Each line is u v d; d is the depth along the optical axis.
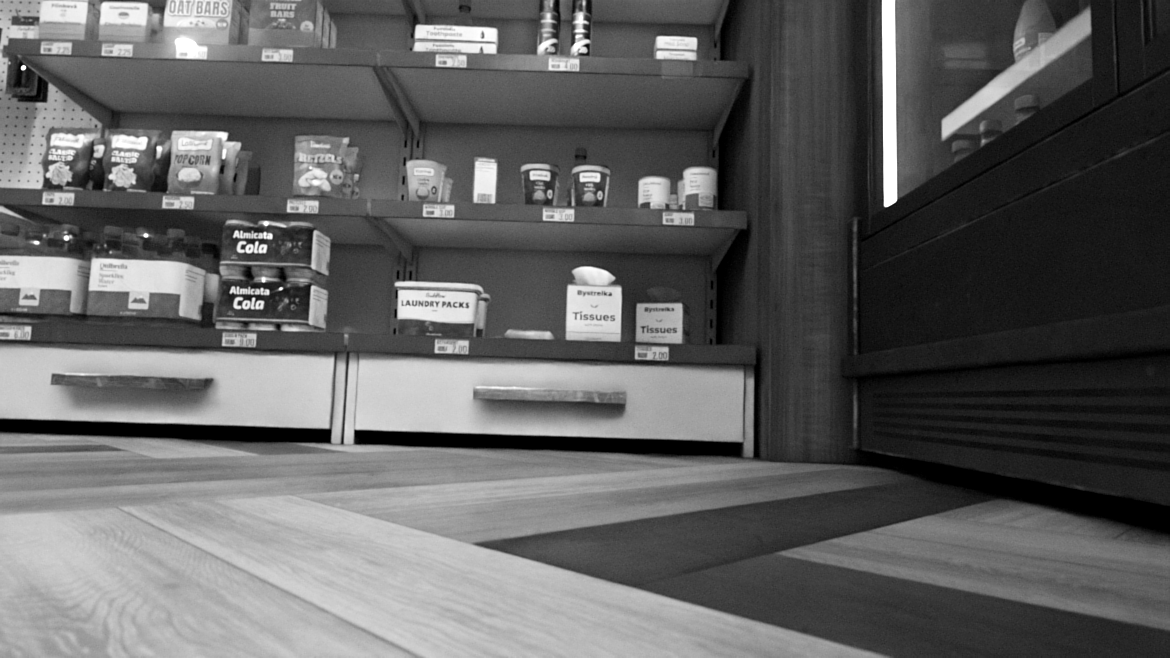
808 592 0.415
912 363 1.061
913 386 1.104
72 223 1.783
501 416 1.450
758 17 1.579
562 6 1.918
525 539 0.543
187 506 0.644
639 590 0.408
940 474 1.213
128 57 1.609
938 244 1.040
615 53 1.984
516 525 0.602
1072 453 0.743
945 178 1.034
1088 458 0.719
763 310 1.452
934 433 1.034
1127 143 0.684
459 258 1.926
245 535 0.525
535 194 1.620
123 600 0.357
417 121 1.926
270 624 0.328
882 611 0.381
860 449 1.308
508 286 1.919
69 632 0.309
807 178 1.416
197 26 1.627
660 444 1.809
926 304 1.071
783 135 1.425
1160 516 0.783
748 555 0.512
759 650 0.314
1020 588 0.441
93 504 0.638
